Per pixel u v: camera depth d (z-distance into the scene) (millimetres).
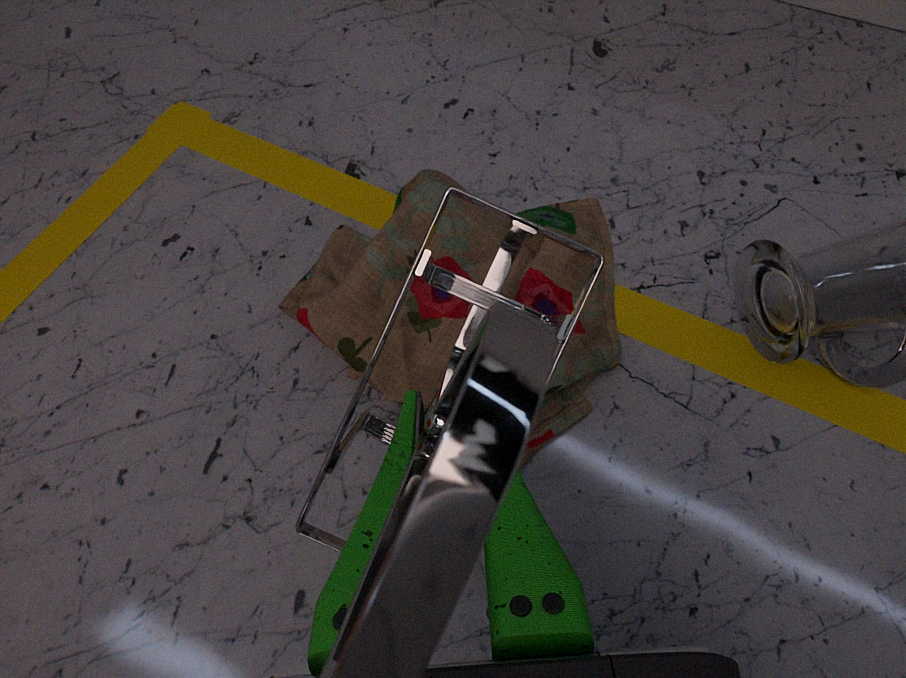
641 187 439
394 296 365
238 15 551
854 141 451
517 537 148
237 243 429
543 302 369
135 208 448
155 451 359
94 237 437
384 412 365
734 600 310
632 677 118
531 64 505
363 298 355
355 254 399
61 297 413
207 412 369
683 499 334
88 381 382
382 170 457
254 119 487
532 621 132
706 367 370
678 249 412
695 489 336
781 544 321
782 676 294
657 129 465
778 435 349
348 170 458
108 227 441
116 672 306
